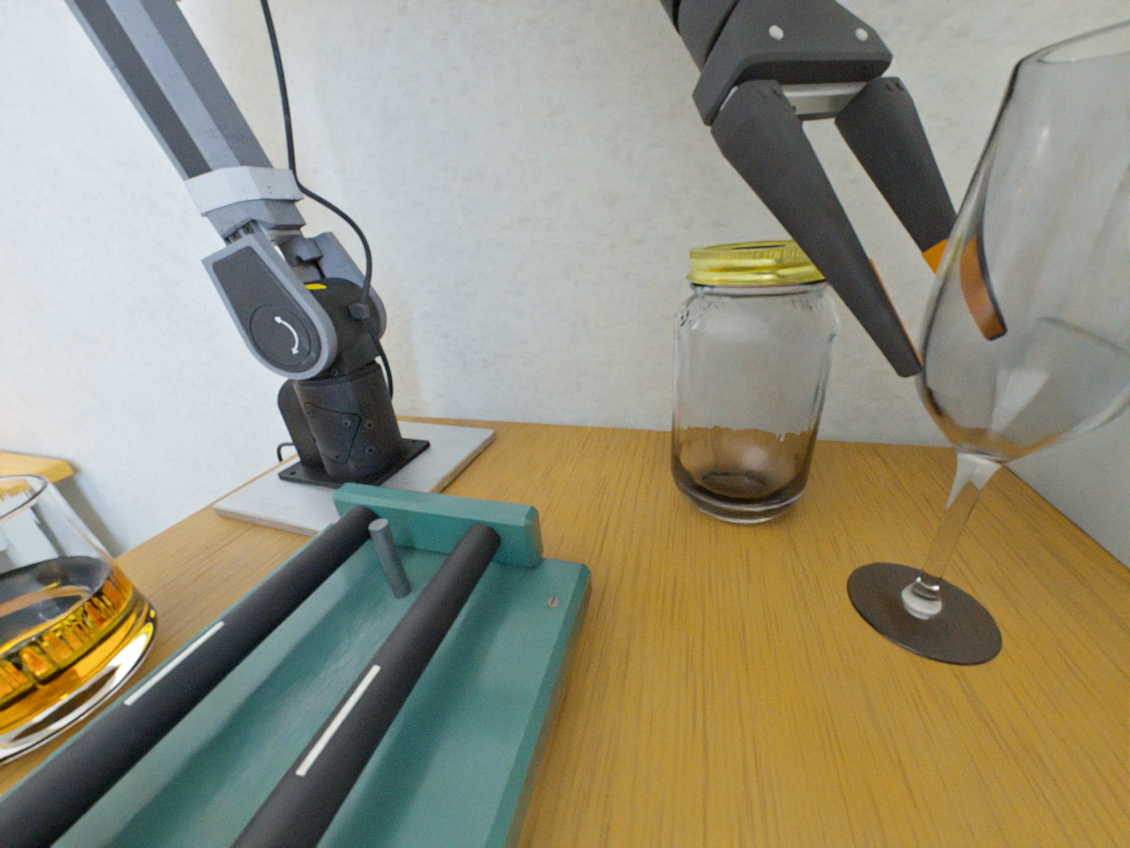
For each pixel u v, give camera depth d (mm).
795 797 140
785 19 165
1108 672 167
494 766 130
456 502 207
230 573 264
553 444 385
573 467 345
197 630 225
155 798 130
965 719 157
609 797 144
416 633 145
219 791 130
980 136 262
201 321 543
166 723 132
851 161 285
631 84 302
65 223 537
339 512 228
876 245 301
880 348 155
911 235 185
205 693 143
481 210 374
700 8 181
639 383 402
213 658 146
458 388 468
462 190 371
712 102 170
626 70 300
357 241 424
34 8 416
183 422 656
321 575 185
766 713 164
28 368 721
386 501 215
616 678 182
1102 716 154
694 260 221
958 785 140
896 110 179
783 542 248
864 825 133
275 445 612
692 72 289
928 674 173
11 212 559
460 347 444
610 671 185
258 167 258
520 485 327
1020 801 135
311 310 261
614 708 171
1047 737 150
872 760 148
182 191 461
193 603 243
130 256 529
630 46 293
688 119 301
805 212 155
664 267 350
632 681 180
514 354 428
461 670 160
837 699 167
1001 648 180
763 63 157
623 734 162
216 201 253
